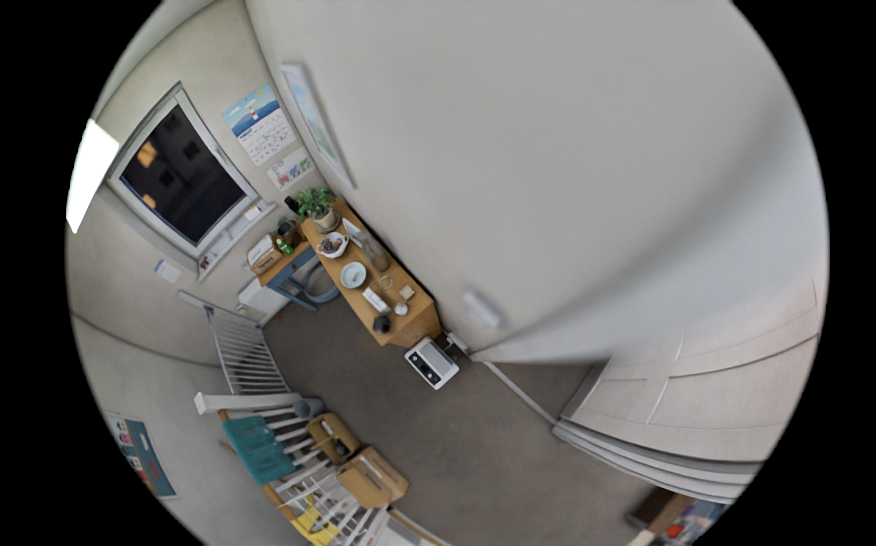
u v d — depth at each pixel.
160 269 0.662
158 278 0.660
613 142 0.089
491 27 0.086
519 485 1.139
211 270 1.060
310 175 1.337
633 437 0.612
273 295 1.599
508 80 0.110
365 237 0.735
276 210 1.290
